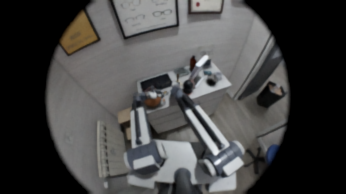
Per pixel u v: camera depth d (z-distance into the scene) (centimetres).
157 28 76.2
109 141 106.4
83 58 73.6
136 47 86.0
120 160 111.7
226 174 28.0
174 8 66.0
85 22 52.1
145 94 78.2
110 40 72.2
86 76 88.6
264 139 120.2
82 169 60.0
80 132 75.7
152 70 113.9
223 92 111.6
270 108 161.8
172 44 94.7
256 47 99.6
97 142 91.8
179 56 109.2
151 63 105.9
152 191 90.8
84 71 83.5
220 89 101.2
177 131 164.9
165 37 86.6
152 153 35.7
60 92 63.3
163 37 86.1
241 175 110.6
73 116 73.0
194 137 156.1
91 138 88.3
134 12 60.7
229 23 87.1
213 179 40.3
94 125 101.3
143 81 115.1
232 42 110.2
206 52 103.6
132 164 34.2
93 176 67.5
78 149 65.6
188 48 103.6
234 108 175.0
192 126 48.7
